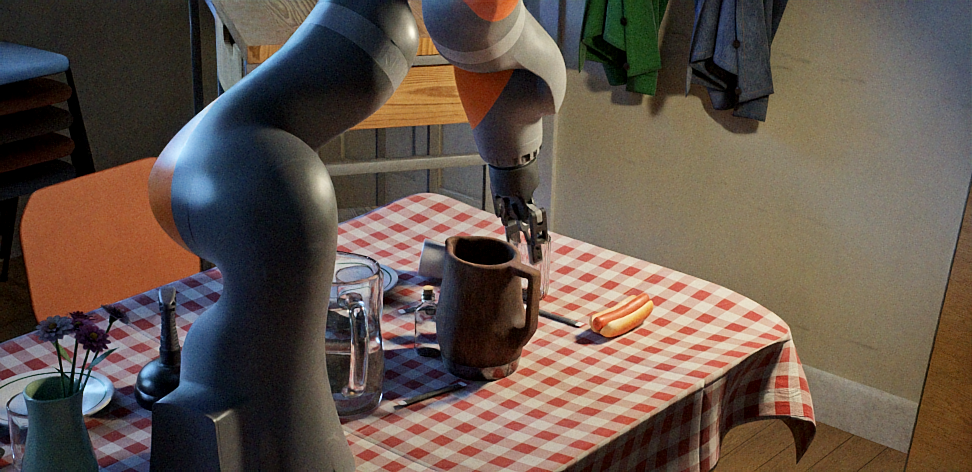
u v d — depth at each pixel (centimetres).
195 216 168.4
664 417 205.8
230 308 171.0
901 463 341.8
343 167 297.6
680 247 374.9
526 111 220.5
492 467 189.0
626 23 346.1
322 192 169.6
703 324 232.1
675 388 209.0
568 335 227.9
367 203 457.1
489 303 208.5
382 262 253.1
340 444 184.4
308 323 174.2
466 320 209.3
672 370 215.6
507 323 210.1
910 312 338.2
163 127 475.5
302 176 168.1
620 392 209.1
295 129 178.8
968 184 321.6
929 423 324.9
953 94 318.7
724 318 233.7
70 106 382.6
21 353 215.2
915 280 335.3
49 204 270.3
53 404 168.3
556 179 395.5
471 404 206.2
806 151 344.9
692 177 367.2
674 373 214.4
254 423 175.0
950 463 322.3
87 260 276.7
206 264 403.3
